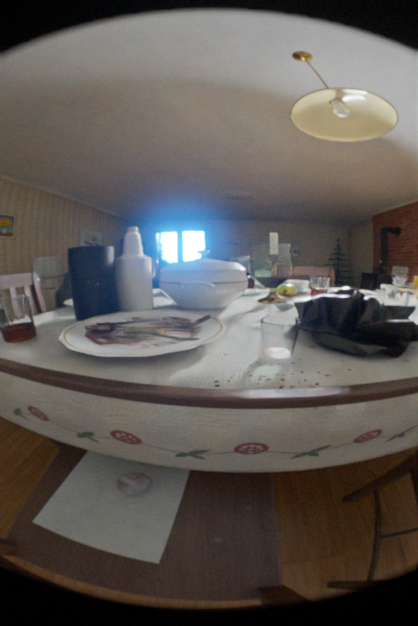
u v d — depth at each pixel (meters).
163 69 0.333
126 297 0.474
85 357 0.240
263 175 2.228
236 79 0.463
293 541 0.189
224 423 0.169
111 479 0.241
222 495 0.222
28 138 0.782
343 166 1.628
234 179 2.425
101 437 0.192
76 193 2.458
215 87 0.563
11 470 0.375
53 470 0.228
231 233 5.352
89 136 1.049
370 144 1.022
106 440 0.193
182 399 0.175
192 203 3.650
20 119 0.482
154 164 1.868
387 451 0.175
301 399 0.166
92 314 0.405
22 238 1.950
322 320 0.329
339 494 0.375
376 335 0.258
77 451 0.302
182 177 2.338
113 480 0.239
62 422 0.192
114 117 0.835
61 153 1.225
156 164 1.873
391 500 0.257
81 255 0.365
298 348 0.281
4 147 0.761
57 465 0.245
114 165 1.760
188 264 0.489
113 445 0.197
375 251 3.513
